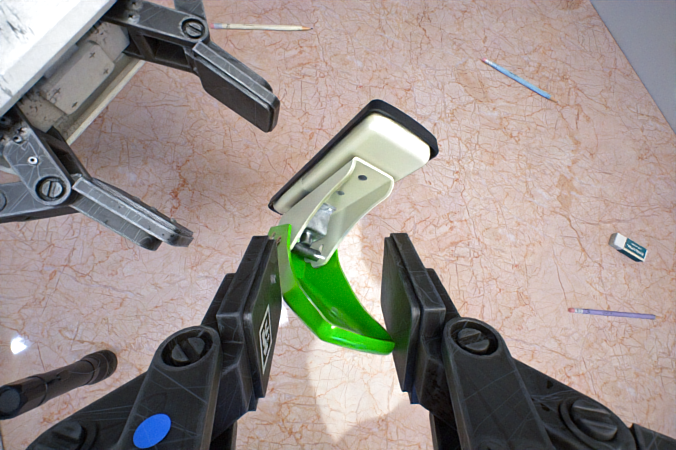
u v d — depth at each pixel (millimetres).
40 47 104
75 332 401
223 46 514
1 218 115
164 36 130
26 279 407
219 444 66
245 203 462
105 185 116
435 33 571
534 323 475
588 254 510
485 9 597
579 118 568
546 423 54
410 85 541
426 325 71
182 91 489
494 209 508
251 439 398
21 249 414
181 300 424
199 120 482
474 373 57
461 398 52
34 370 387
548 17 612
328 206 151
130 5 125
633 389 470
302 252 148
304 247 149
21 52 102
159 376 56
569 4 626
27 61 103
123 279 421
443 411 69
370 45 549
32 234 420
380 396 427
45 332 397
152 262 430
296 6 548
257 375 76
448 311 79
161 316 416
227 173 469
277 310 104
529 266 494
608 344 481
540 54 589
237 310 68
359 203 139
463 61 565
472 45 575
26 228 420
